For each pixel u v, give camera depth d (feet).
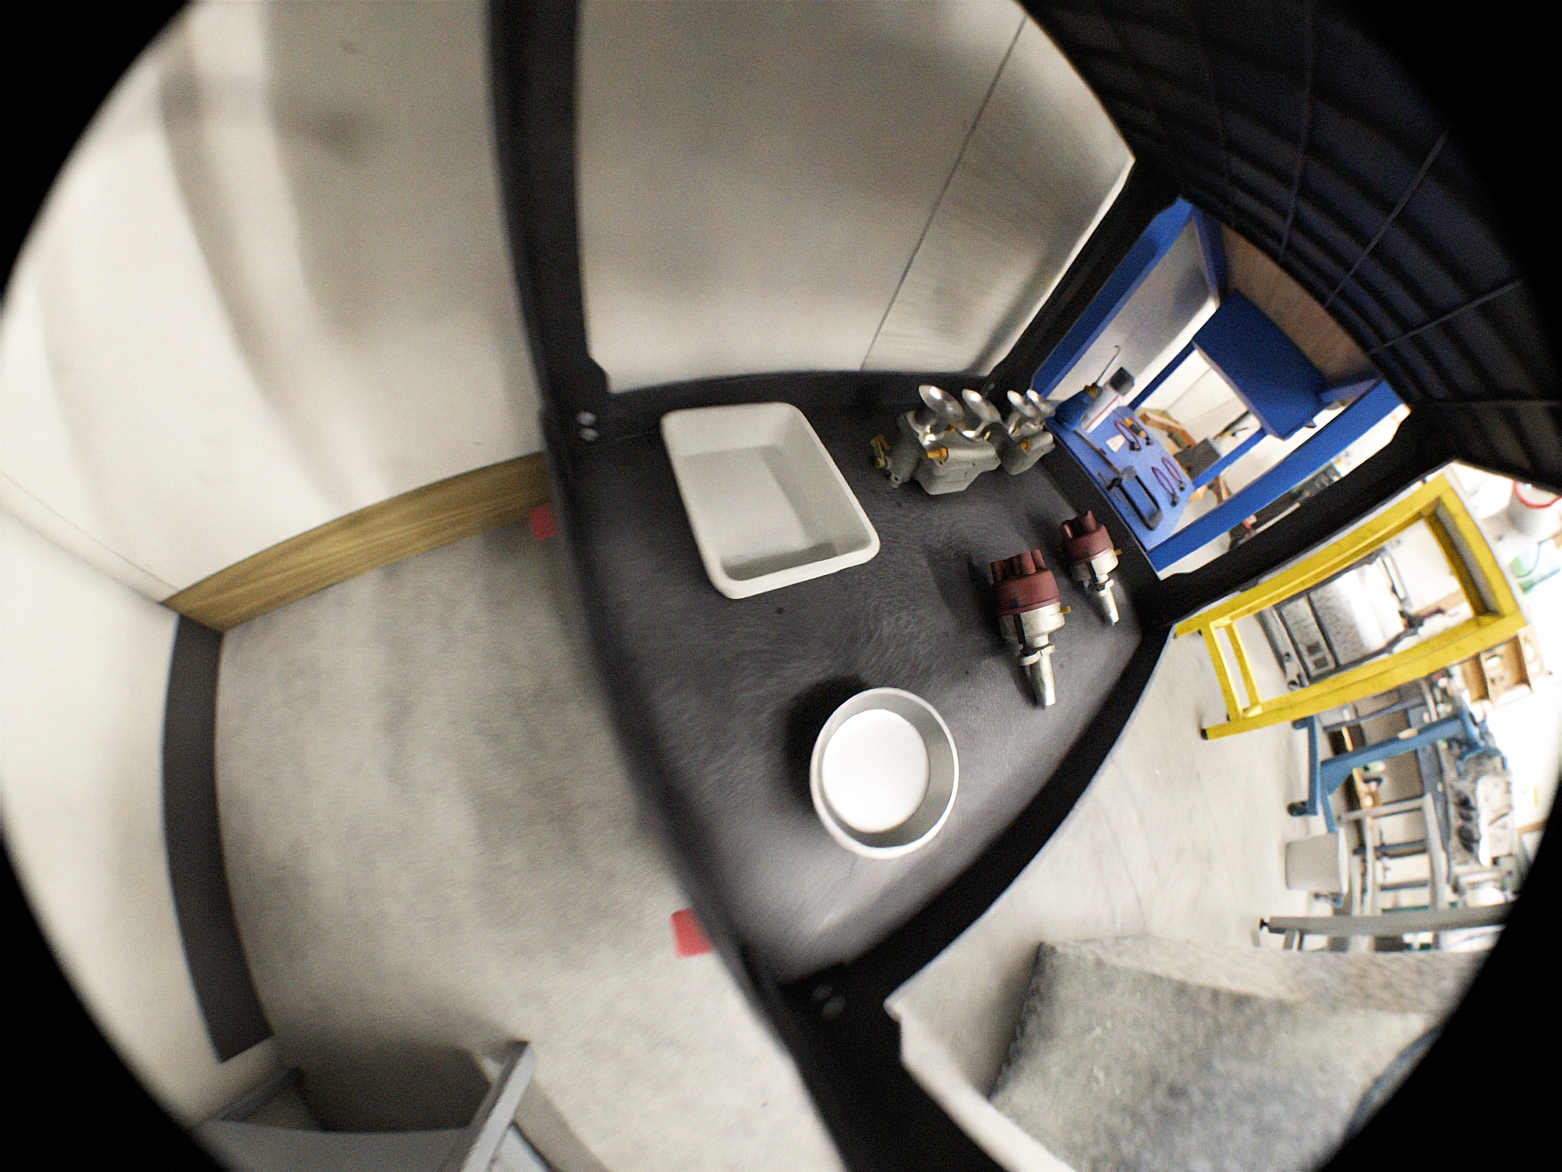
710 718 1.021
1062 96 0.642
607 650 0.994
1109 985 0.760
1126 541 1.843
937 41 0.493
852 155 0.863
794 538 1.387
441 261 0.660
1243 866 1.556
